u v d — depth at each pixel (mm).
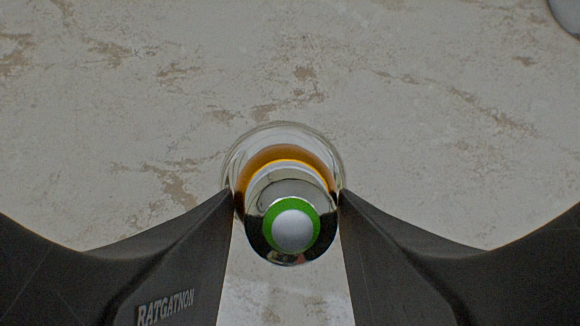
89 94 382
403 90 377
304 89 379
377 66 386
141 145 363
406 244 75
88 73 390
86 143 365
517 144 356
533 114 366
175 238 80
